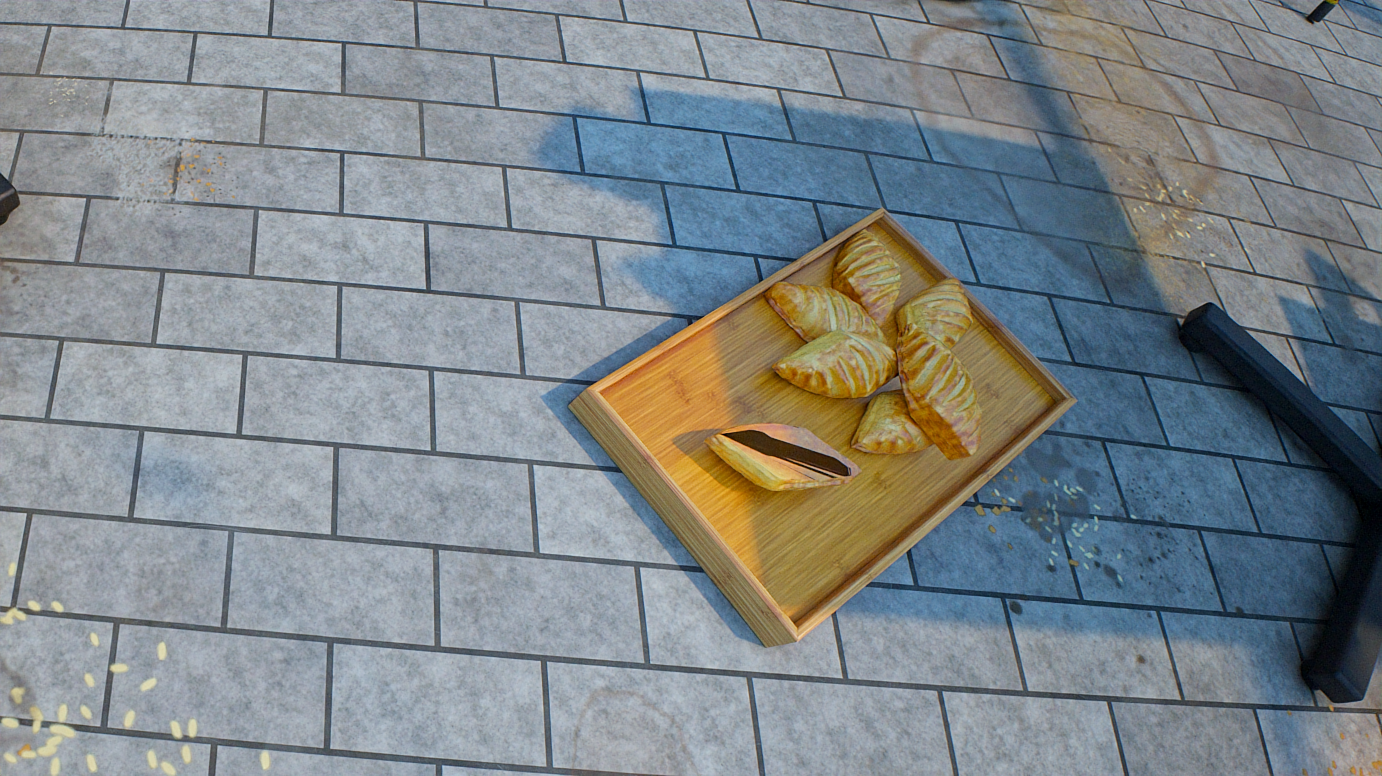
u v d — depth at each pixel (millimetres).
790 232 773
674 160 807
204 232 769
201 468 674
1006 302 743
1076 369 714
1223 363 700
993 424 662
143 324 729
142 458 678
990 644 612
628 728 592
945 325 661
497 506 661
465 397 699
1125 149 833
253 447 682
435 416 692
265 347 719
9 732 594
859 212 784
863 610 625
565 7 898
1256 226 794
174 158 805
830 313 668
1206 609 621
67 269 753
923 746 583
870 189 797
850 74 865
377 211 779
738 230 773
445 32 879
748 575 598
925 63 877
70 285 746
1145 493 663
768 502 634
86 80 849
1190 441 684
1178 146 839
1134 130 846
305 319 730
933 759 579
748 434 621
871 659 609
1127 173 818
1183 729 582
